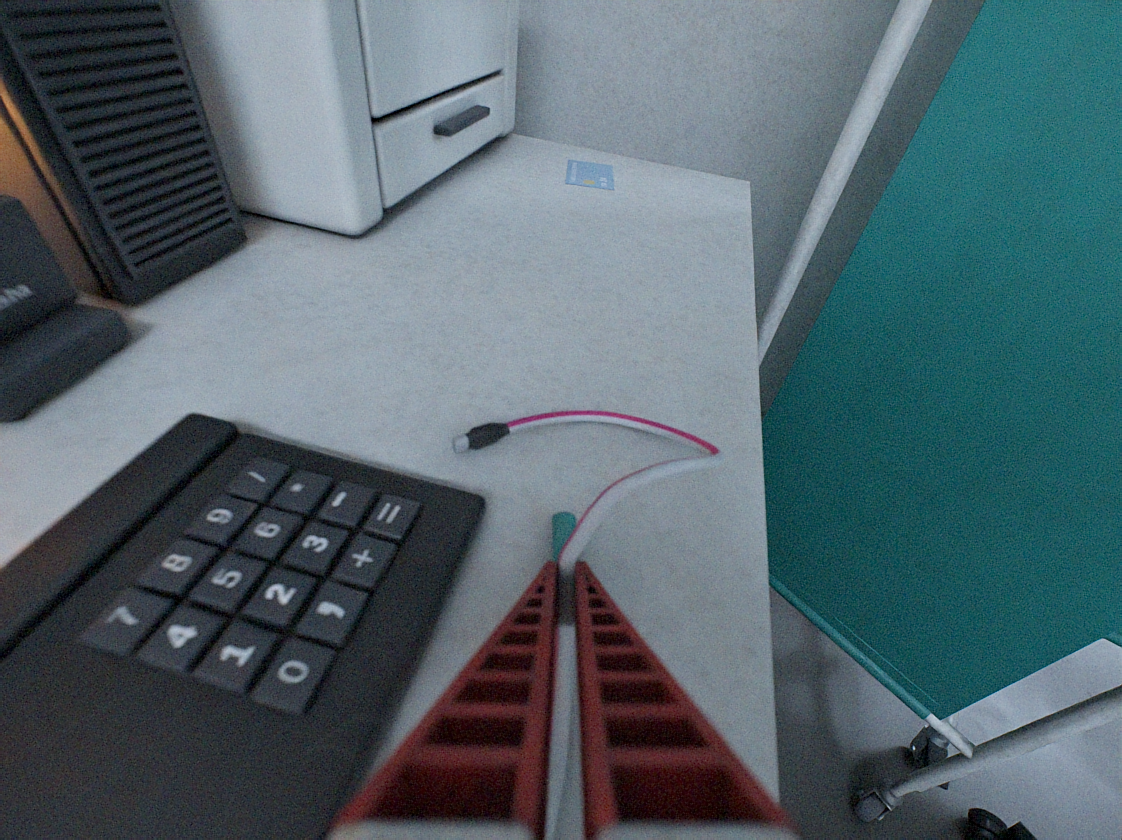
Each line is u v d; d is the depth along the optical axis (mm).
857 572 647
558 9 714
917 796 808
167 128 284
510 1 534
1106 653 1033
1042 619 503
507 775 70
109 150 261
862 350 537
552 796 145
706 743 75
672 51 712
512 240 425
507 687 93
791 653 957
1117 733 917
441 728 81
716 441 272
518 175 545
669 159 801
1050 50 359
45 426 228
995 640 546
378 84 357
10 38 212
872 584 637
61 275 250
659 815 70
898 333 504
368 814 61
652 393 296
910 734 875
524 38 747
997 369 454
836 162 481
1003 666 551
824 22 653
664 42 708
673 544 221
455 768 70
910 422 528
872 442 567
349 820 59
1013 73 377
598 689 89
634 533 222
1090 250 382
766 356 980
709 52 702
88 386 249
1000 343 445
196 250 324
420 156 437
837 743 851
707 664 184
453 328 321
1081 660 1015
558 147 639
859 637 683
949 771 645
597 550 214
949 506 530
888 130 707
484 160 569
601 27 715
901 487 561
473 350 307
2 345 232
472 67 488
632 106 767
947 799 810
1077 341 406
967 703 600
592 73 753
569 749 160
